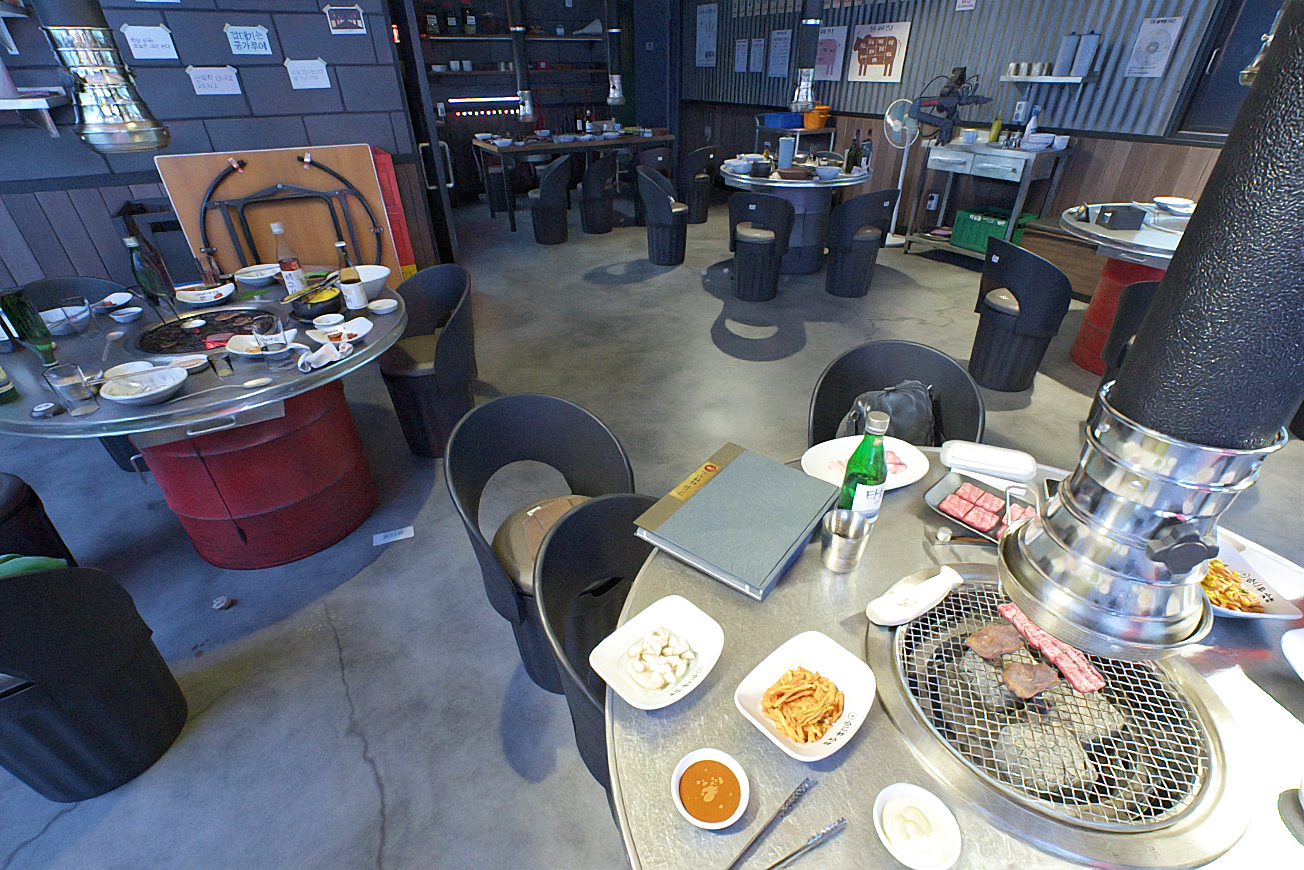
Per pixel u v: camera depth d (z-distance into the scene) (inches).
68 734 47.59
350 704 59.26
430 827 49.66
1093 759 30.62
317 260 107.64
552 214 202.44
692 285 169.50
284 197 100.31
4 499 60.68
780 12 232.73
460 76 251.09
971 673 33.53
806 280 172.68
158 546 78.92
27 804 51.42
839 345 133.13
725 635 32.27
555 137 215.62
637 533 38.62
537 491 88.51
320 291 71.42
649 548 46.86
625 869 46.99
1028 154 154.21
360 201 107.41
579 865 47.24
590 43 269.45
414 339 94.44
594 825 49.71
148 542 79.59
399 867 47.21
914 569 36.36
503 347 133.41
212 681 61.57
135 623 49.92
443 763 54.20
